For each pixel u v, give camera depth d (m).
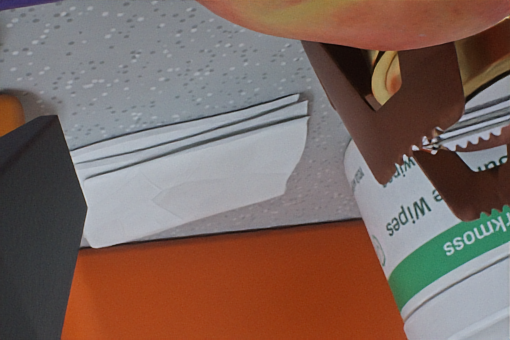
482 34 0.229
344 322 0.436
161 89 0.298
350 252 0.459
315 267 0.444
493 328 0.342
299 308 0.428
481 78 0.229
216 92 0.312
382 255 0.373
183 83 0.300
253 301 0.418
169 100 0.307
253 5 0.140
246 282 0.421
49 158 0.073
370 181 0.369
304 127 0.326
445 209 0.340
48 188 0.072
